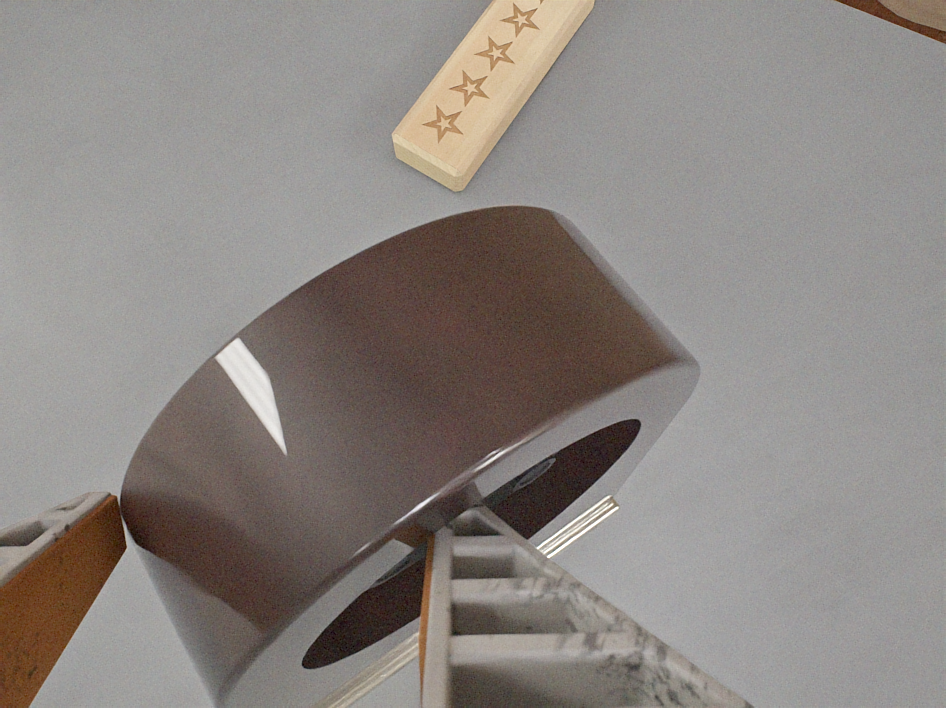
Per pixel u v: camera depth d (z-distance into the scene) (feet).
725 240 1.139
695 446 1.099
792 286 1.122
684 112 1.172
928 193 1.127
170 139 1.228
